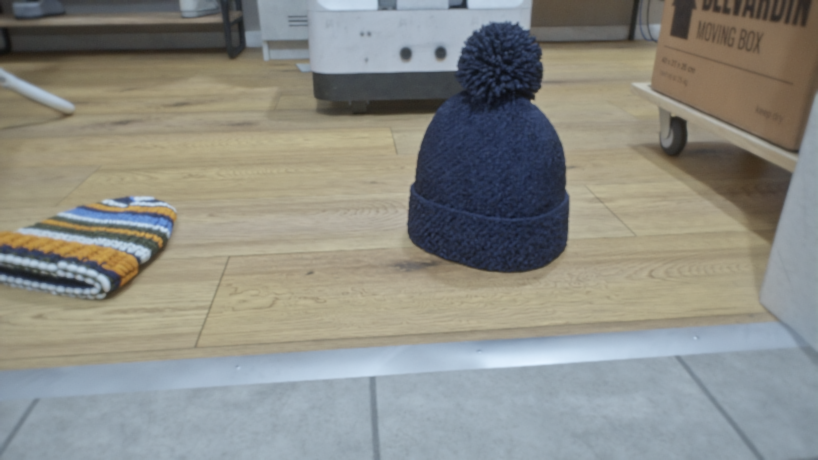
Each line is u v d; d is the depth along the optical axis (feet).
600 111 4.802
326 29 4.305
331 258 2.525
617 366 1.862
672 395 1.740
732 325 2.059
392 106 4.987
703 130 4.285
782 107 2.571
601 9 8.413
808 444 1.565
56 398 1.739
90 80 6.056
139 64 6.905
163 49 7.960
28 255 2.243
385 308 2.170
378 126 4.421
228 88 5.672
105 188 3.285
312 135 4.212
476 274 2.395
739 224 2.819
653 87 3.658
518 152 2.292
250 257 2.536
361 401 1.722
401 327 2.060
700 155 3.765
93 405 1.712
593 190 3.225
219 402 1.721
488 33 2.338
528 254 2.368
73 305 2.197
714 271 2.408
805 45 2.425
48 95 4.449
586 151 3.850
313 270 2.430
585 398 1.730
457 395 1.744
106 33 7.901
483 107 2.393
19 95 5.434
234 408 1.698
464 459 1.524
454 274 2.395
